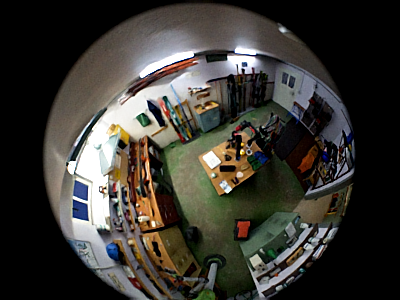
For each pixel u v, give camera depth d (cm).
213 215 177.4
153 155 235.3
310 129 173.8
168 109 206.9
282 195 148.8
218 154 161.4
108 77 17.2
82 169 57.3
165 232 121.5
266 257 49.0
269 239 68.2
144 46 12.0
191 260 108.5
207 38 23.4
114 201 91.1
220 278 78.6
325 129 91.7
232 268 92.6
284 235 56.6
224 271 91.7
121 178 141.8
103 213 65.6
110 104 118.9
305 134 186.3
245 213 161.0
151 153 228.5
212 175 141.1
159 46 19.2
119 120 161.9
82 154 62.4
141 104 166.8
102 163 96.4
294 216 67.2
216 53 122.2
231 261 106.2
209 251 133.6
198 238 156.2
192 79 170.9
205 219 176.7
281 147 202.7
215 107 221.9
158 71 121.0
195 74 161.7
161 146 302.1
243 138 164.0
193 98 216.6
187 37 17.6
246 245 91.2
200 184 219.9
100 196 76.0
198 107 229.2
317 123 117.0
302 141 182.4
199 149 269.3
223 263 105.2
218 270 97.0
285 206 133.0
